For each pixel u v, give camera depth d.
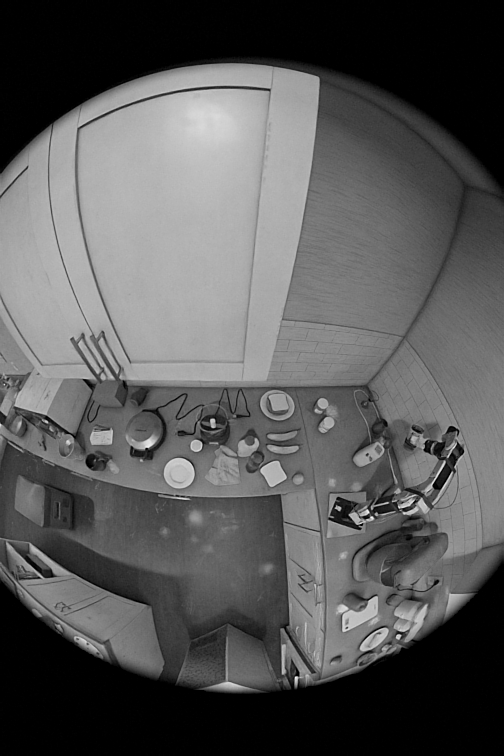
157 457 0.764
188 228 0.211
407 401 0.770
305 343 0.830
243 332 0.383
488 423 0.238
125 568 0.740
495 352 0.218
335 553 0.485
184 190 0.161
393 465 0.760
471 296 0.299
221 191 0.170
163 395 0.999
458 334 0.419
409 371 0.763
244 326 0.371
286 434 0.864
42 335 0.303
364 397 1.086
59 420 0.615
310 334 0.787
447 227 0.253
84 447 0.712
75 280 0.224
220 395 1.033
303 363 0.941
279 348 0.850
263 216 0.199
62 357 0.382
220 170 0.142
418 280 0.515
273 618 0.538
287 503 1.145
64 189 0.078
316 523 0.679
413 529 0.415
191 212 0.191
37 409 0.523
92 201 0.128
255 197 0.180
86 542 0.778
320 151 0.212
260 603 0.678
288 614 0.561
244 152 0.119
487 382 0.266
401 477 0.703
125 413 0.893
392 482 0.692
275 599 0.706
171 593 0.672
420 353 0.680
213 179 0.153
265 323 0.358
